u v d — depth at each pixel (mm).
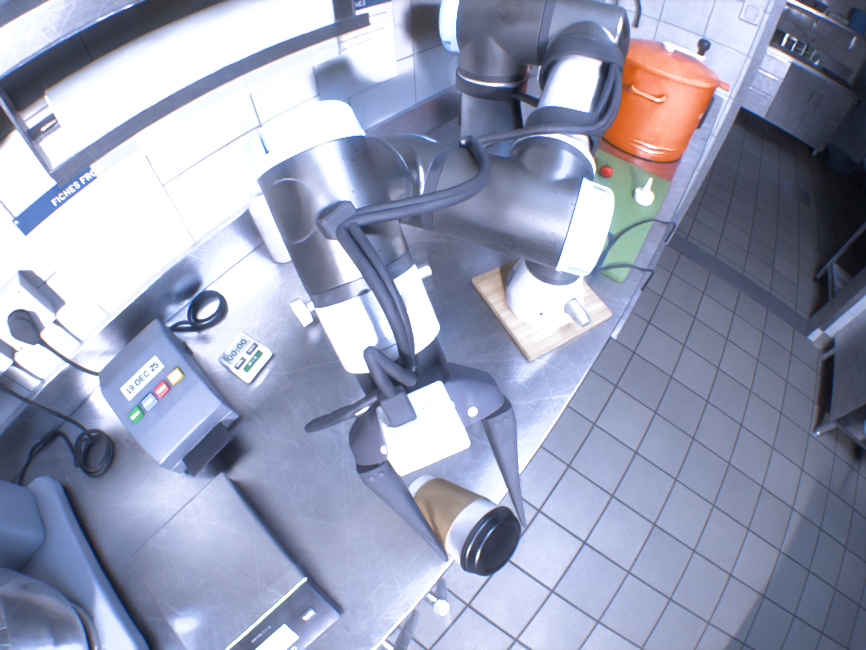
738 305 1704
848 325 1324
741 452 1283
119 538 399
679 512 1182
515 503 276
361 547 419
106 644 285
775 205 2227
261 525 395
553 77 253
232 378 548
